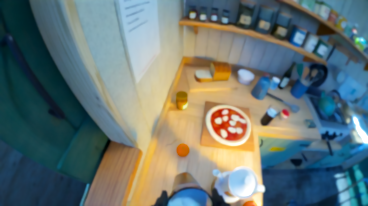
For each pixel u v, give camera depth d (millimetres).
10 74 81
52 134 181
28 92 121
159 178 490
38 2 71
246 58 934
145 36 330
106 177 305
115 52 224
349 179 804
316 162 960
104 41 185
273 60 874
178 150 529
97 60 181
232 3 653
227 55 958
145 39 335
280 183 1146
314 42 521
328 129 614
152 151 545
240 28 650
